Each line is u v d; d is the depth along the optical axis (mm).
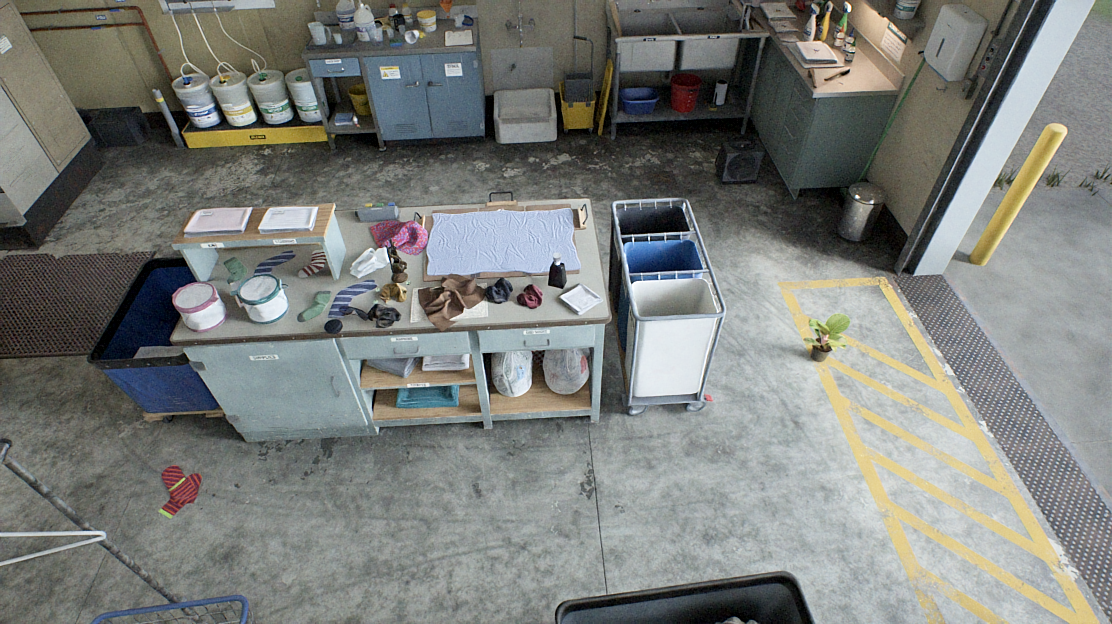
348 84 5699
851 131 4497
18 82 4546
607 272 4351
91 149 5304
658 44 4991
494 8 5301
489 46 5529
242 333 2823
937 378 3651
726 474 3246
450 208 3452
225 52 5428
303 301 2960
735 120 5776
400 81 5075
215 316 2826
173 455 3387
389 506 3157
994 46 3327
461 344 2939
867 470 3243
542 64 5660
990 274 4265
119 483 3273
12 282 4391
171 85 5608
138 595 2865
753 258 4424
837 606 2776
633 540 3010
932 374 3673
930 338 3869
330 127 5431
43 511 3166
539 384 3490
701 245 3224
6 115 4428
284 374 3018
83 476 3305
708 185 5057
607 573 2902
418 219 3388
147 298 3492
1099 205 4788
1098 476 3188
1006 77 3323
